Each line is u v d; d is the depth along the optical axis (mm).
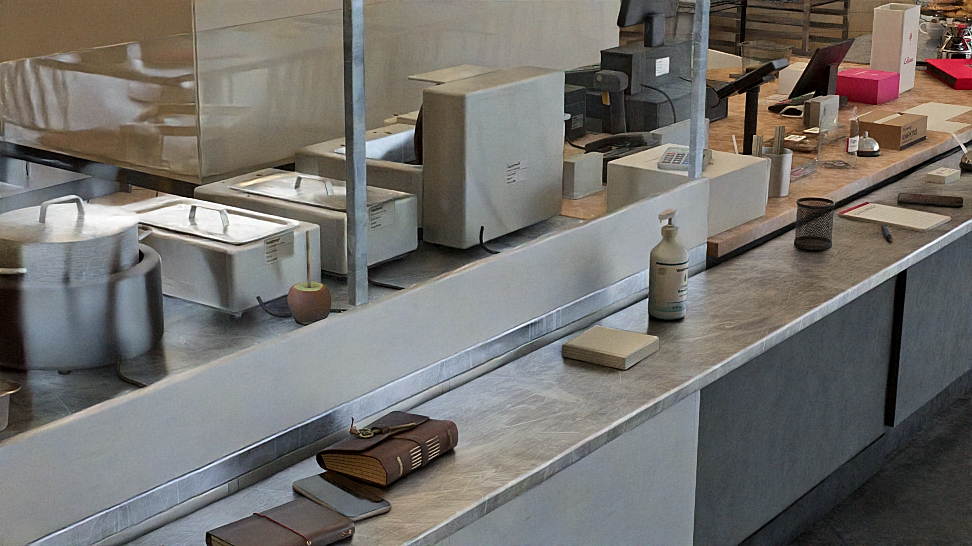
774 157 3785
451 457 2444
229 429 2310
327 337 2451
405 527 2214
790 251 3533
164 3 4116
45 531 2064
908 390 4555
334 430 2504
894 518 4234
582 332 3003
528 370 2808
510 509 2961
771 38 9295
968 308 4854
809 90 4822
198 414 2253
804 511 4135
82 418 2081
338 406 2505
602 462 3210
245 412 2331
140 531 2201
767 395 3844
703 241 3395
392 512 2259
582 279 3025
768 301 3191
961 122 4671
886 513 4262
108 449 2127
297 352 2401
